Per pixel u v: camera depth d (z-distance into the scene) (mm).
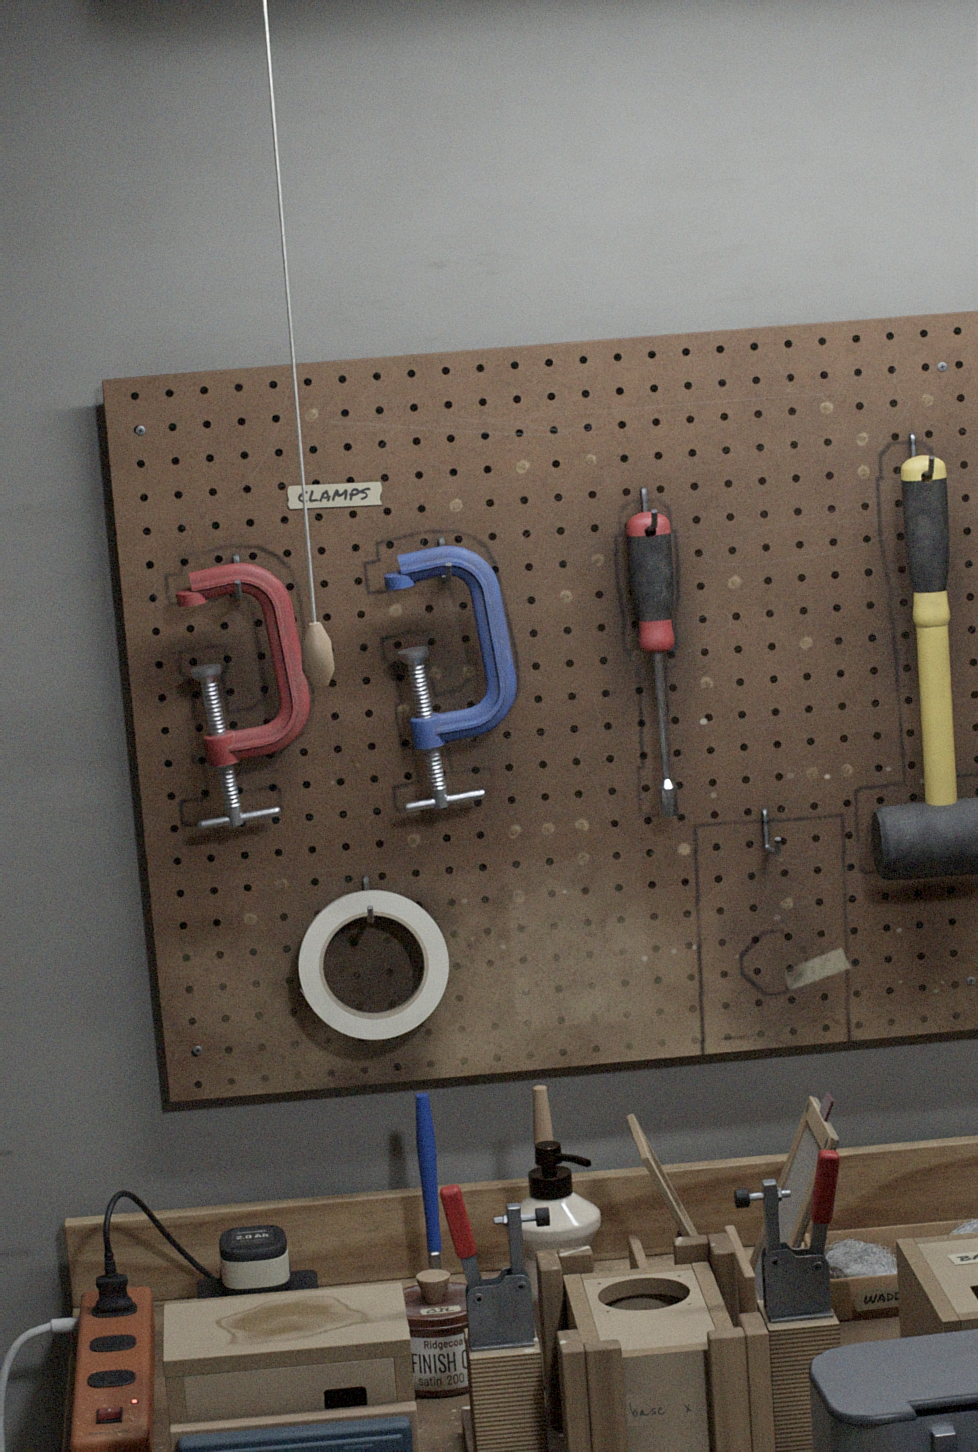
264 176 2814
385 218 2827
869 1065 2992
